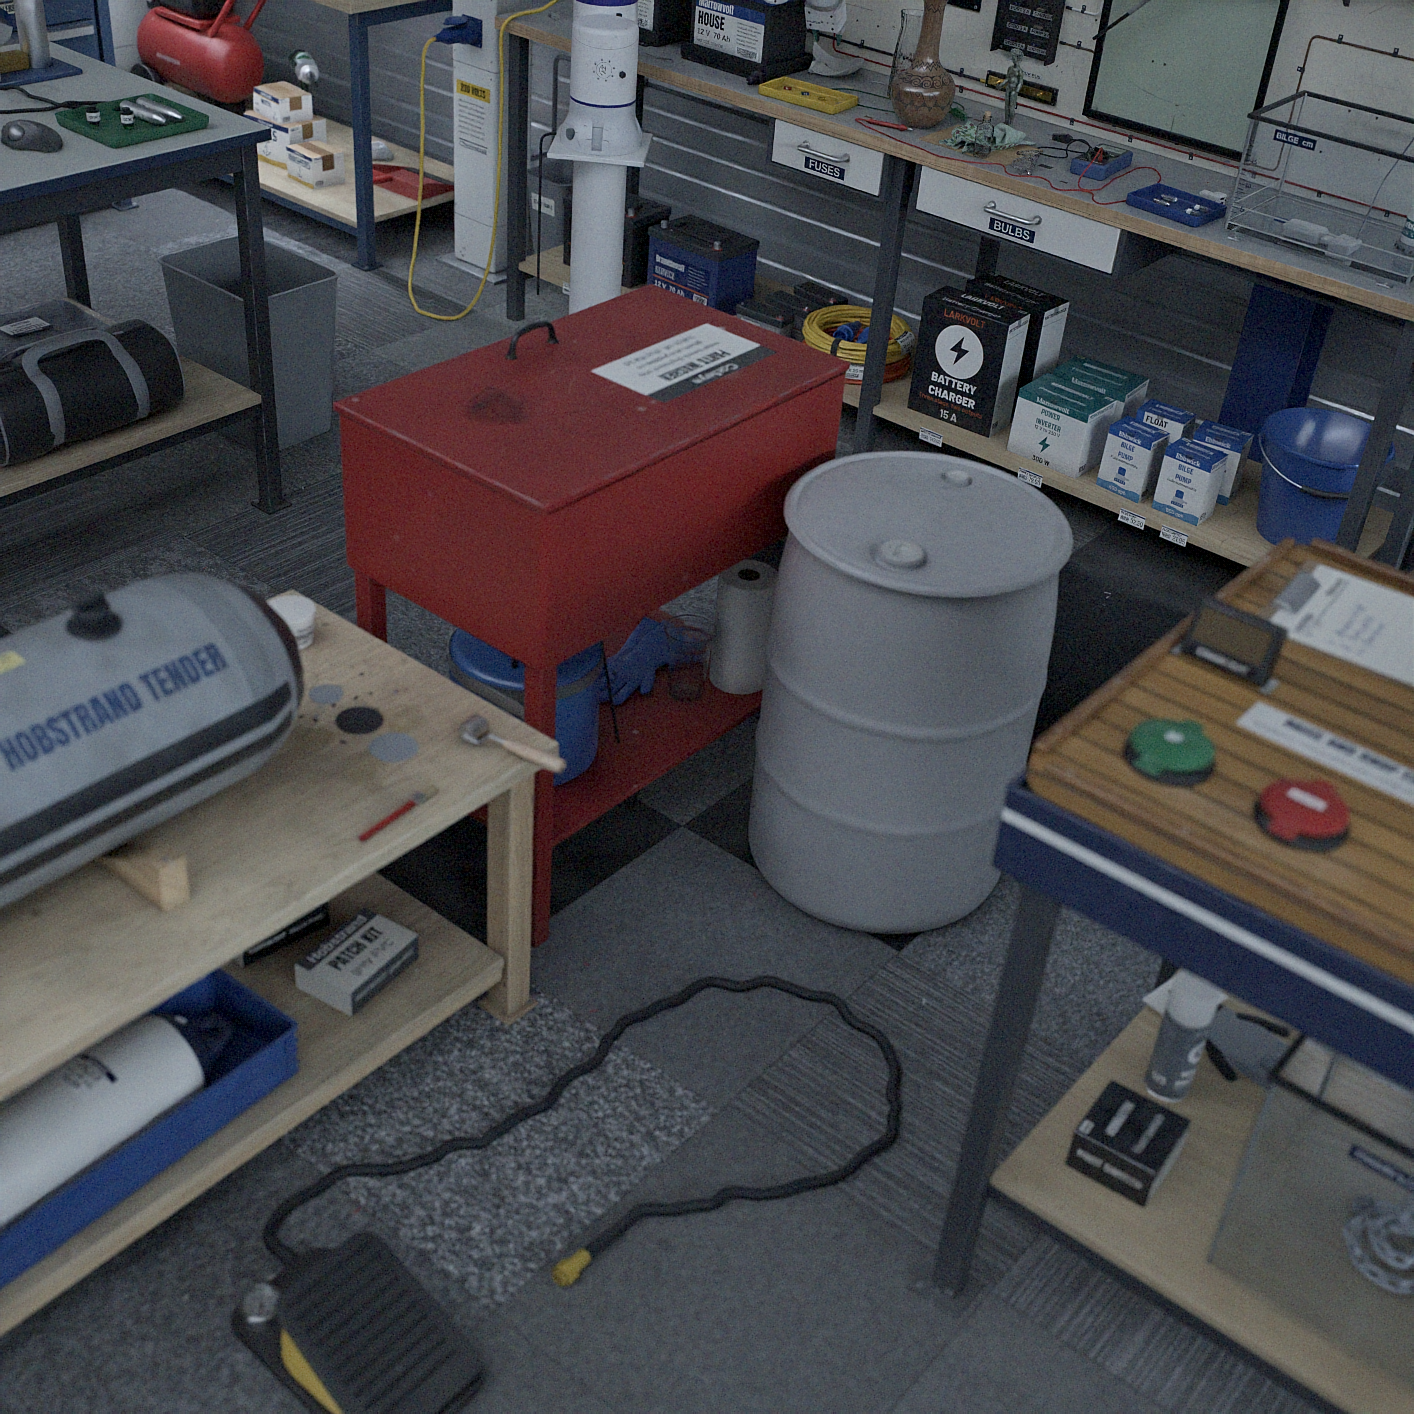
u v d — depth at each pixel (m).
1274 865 1.850
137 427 3.830
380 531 2.793
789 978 3.021
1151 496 4.215
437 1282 2.465
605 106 4.179
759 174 5.316
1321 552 2.420
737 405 2.837
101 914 2.223
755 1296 2.489
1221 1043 2.598
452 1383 2.290
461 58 5.162
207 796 2.322
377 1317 2.290
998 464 4.330
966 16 4.331
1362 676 2.170
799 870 3.083
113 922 2.213
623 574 2.742
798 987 2.980
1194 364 4.668
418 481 2.678
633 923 3.103
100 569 3.909
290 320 4.251
